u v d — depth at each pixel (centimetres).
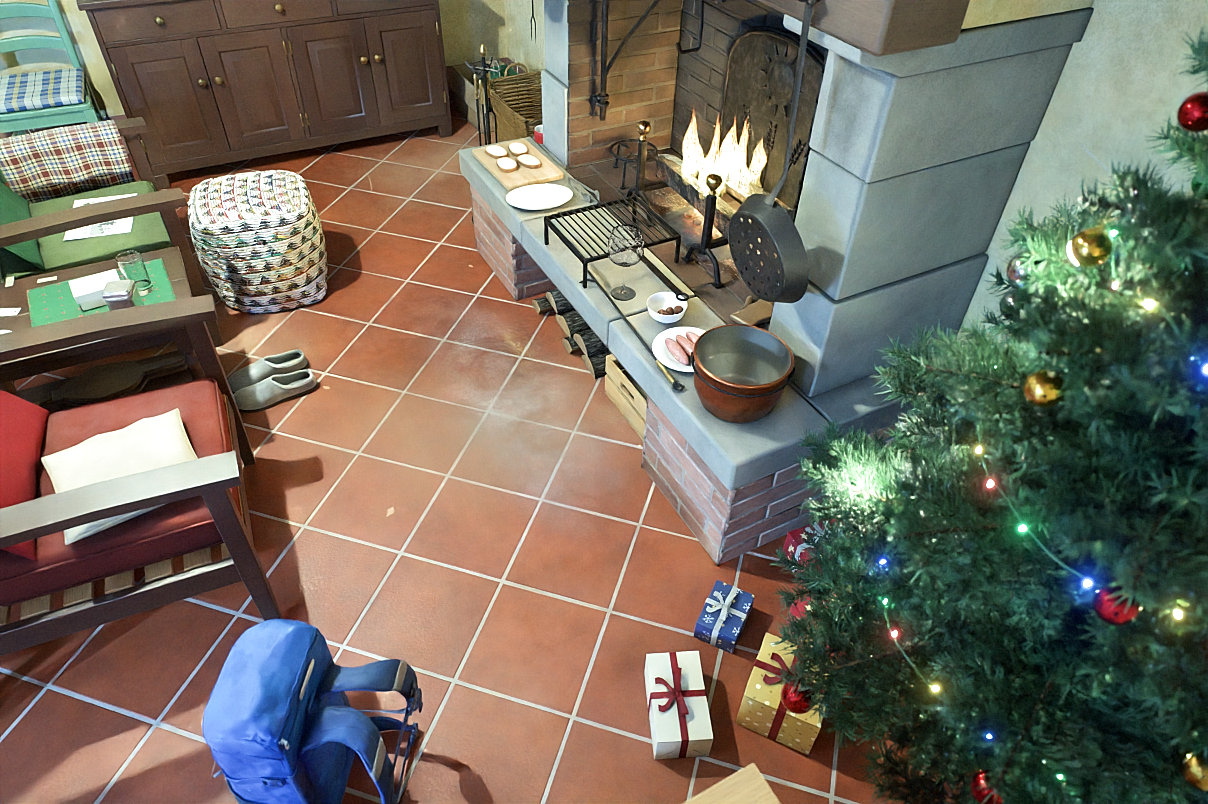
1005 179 194.4
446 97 411.4
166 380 254.0
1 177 369.9
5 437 180.7
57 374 275.2
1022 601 108.1
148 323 202.7
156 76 344.3
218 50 349.5
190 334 211.1
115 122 288.4
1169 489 96.9
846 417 206.0
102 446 184.3
